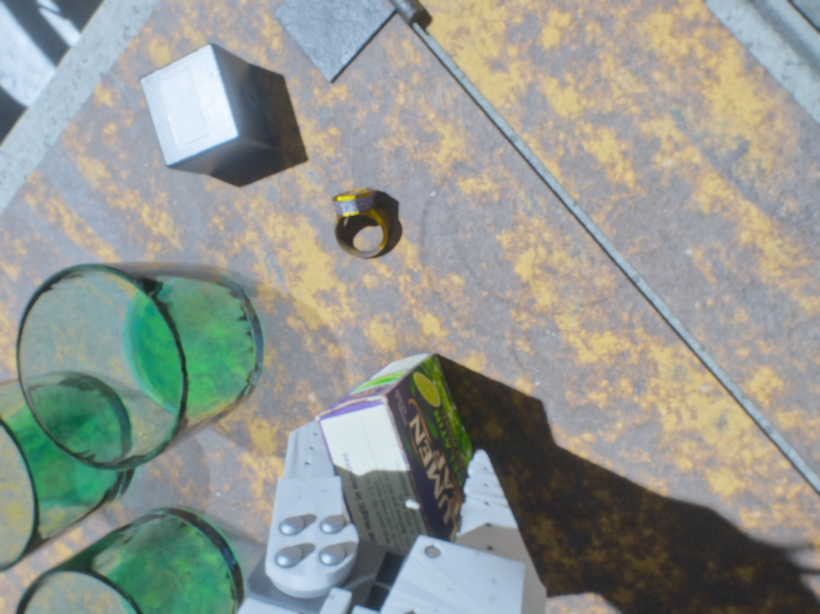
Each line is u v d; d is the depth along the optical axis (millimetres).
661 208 209
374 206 232
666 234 209
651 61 204
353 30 232
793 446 206
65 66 286
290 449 186
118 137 276
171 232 274
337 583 128
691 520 218
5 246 307
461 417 241
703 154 203
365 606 127
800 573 209
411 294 241
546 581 239
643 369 217
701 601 221
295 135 248
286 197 253
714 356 210
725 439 211
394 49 230
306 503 144
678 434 216
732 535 215
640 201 211
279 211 255
